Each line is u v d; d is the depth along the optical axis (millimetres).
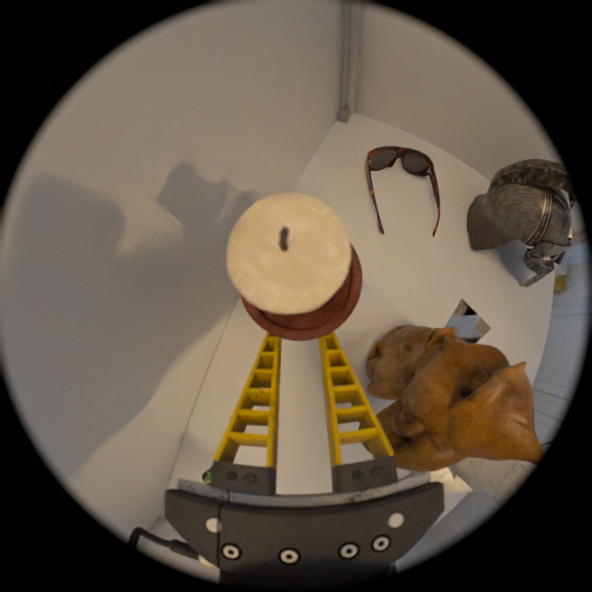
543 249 148
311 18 90
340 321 104
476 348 115
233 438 70
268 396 89
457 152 307
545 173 96
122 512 130
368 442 76
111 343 120
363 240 335
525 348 255
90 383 101
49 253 54
